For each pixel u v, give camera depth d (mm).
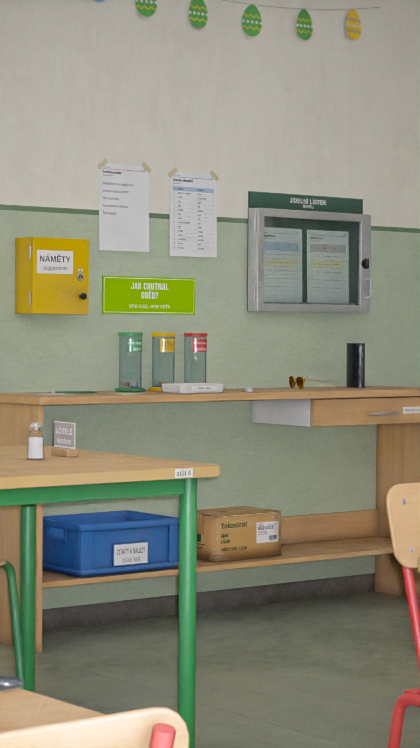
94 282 5983
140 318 6107
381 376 6827
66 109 5894
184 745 1361
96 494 3829
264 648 5594
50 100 5854
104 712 4649
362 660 5408
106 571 5648
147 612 6152
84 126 5940
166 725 1331
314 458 6624
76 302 5802
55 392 5740
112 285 6023
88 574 5607
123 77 6034
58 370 5903
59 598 5931
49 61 5847
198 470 3938
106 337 6020
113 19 6002
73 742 1289
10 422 5585
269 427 6483
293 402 6229
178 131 6186
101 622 6032
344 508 6726
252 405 6409
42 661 5346
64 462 4023
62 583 5539
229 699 4825
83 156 5941
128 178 6055
